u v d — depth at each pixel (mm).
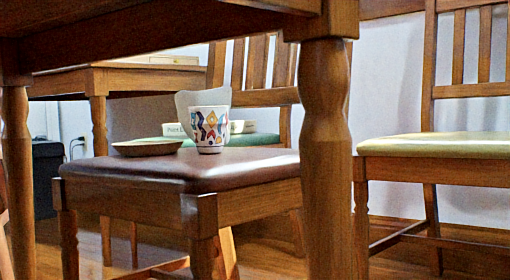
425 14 1583
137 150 994
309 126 625
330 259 626
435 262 1617
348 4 617
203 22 780
